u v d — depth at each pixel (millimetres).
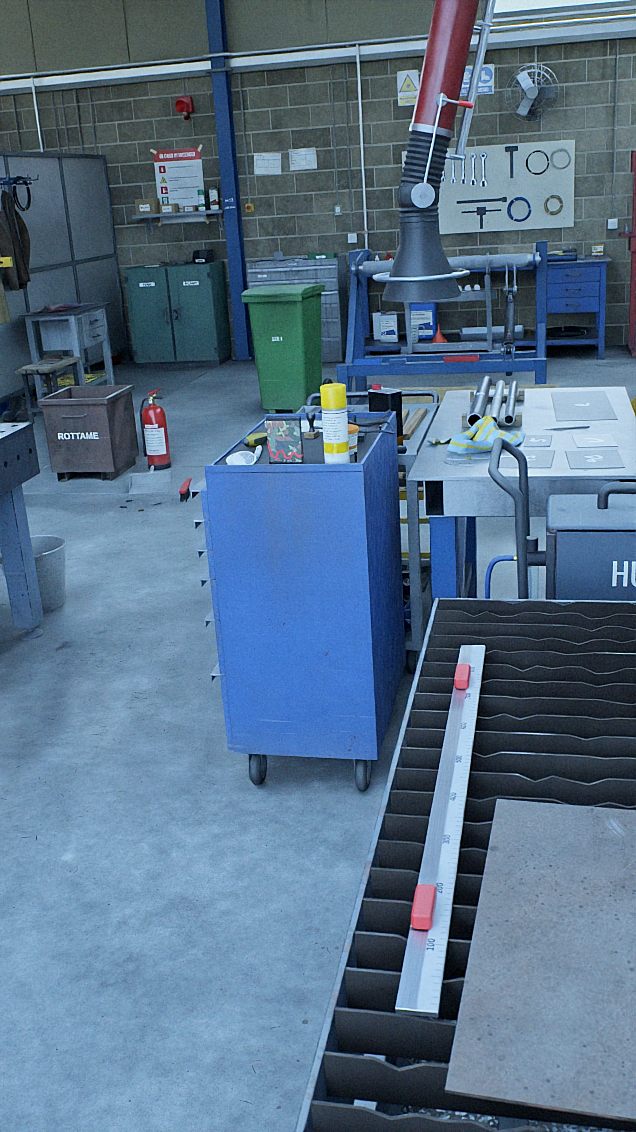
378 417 3191
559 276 9358
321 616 2776
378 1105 1198
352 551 2694
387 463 3032
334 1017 1105
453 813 1389
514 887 1243
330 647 2802
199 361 10639
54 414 6399
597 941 1146
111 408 6392
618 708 1677
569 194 9811
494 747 1612
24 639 4176
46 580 4402
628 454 3034
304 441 2950
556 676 1809
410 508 3380
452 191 10012
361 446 2849
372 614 2790
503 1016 1052
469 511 2996
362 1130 970
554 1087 965
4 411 8826
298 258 10444
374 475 2800
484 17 3870
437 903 1217
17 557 4056
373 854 1365
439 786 1454
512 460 3040
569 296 9398
